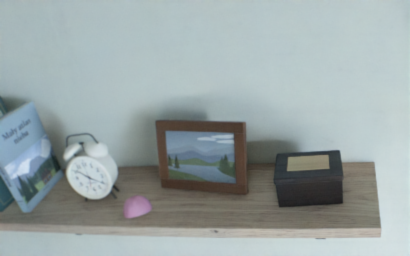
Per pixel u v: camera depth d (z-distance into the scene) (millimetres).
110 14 577
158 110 694
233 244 903
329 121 720
